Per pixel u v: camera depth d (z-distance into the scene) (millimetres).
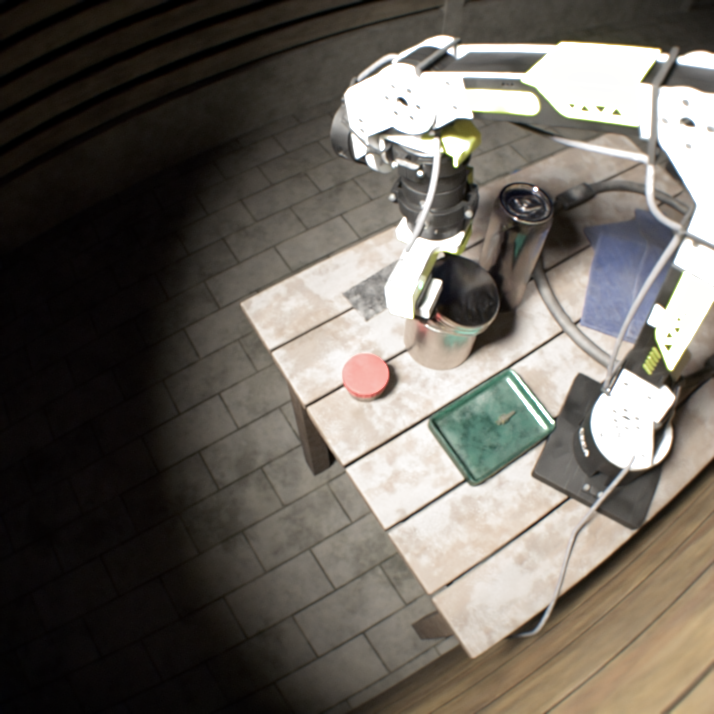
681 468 611
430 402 659
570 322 687
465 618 547
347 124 453
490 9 1831
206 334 1428
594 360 675
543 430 636
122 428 1314
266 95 1695
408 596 1133
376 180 1664
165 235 1584
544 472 601
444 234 511
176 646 1083
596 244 761
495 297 604
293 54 1614
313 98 1807
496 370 677
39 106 1275
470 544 583
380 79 392
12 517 1206
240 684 1048
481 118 365
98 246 1575
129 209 1639
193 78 1496
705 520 497
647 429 487
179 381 1369
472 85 347
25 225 1547
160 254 1552
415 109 395
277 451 1286
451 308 583
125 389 1361
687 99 251
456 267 603
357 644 1089
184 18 1316
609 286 728
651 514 588
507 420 635
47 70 1207
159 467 1270
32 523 1201
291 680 1054
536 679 413
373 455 631
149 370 1384
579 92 296
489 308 596
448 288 590
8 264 1562
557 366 678
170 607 1123
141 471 1265
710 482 674
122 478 1257
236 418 1324
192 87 1547
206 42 1417
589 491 582
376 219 1592
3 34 1048
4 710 984
